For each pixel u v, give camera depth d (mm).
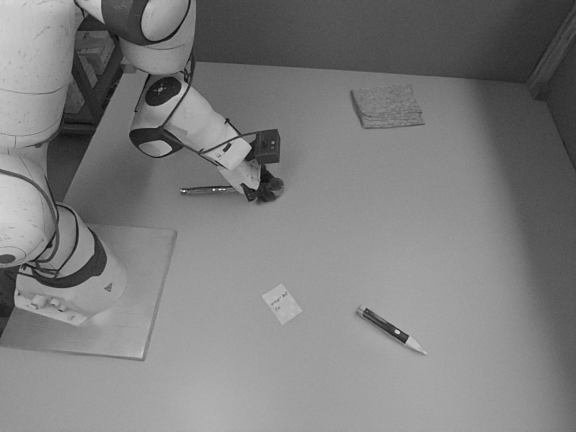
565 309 833
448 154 1070
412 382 748
